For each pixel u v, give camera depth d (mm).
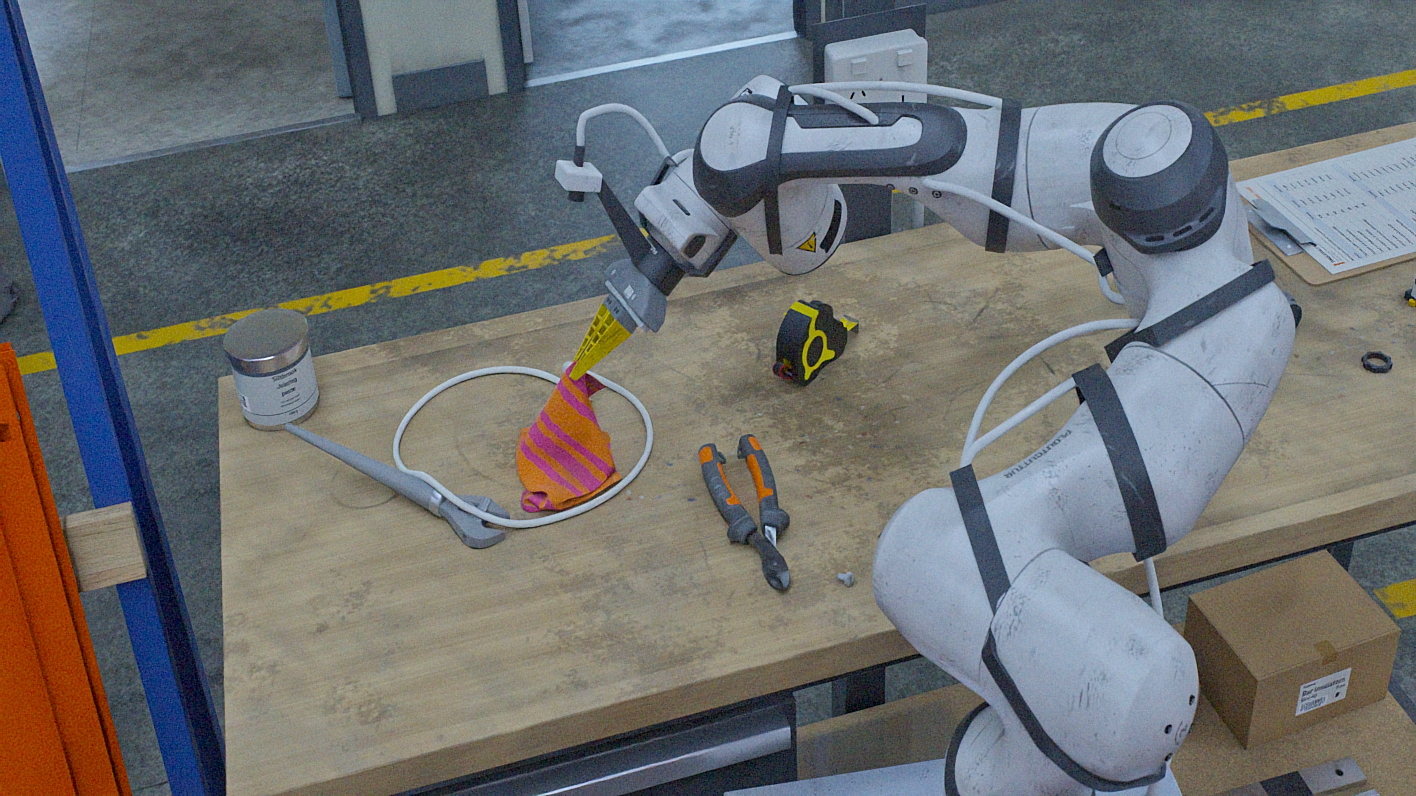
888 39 1828
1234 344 1142
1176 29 4518
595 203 3953
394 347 1846
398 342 1853
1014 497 1129
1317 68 4289
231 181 4144
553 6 4880
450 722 1397
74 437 3332
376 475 1627
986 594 1094
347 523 1610
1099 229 1322
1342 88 4193
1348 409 1661
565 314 1878
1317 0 4612
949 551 1123
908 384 1736
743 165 1410
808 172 1393
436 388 1767
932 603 1122
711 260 1553
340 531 1602
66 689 1704
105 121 4450
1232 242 1214
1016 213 1318
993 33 4565
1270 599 2307
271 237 3914
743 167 1409
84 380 1645
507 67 4406
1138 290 1255
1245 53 4380
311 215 3986
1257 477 1587
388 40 4289
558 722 1397
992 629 1089
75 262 1666
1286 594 2313
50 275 1596
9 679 1685
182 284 3770
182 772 1847
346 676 1447
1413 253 1870
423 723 1398
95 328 1708
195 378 3471
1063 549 1132
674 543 1560
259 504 1641
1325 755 2244
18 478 1618
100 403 1659
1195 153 1184
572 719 1399
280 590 1540
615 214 1532
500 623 1488
